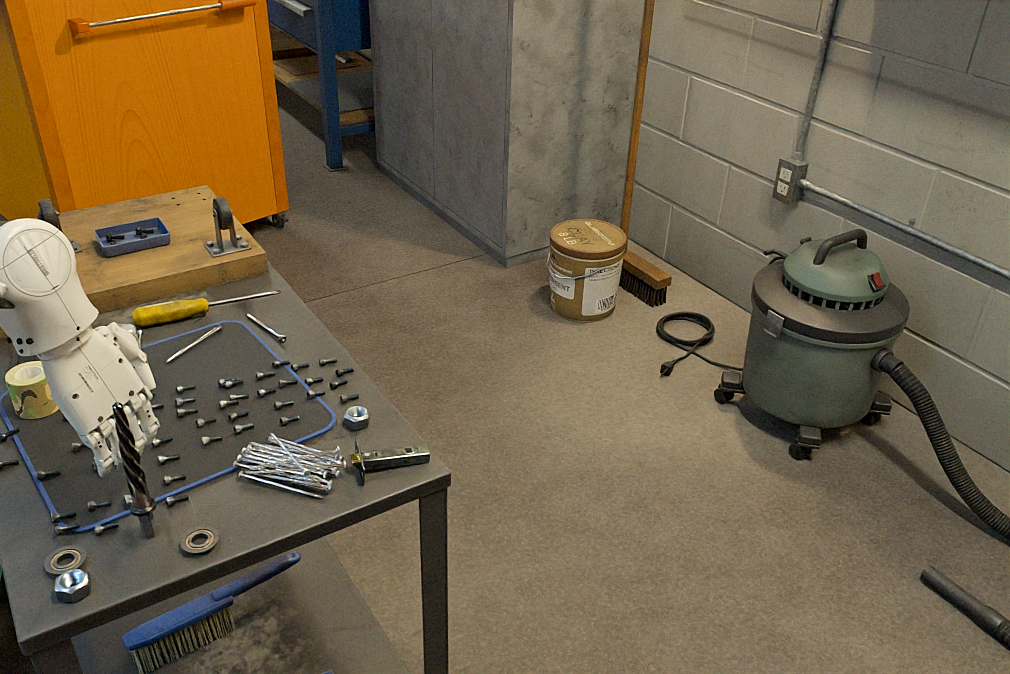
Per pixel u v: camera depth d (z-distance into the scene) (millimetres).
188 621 1344
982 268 1972
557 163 2724
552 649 1605
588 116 2704
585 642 1620
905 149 2052
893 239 2148
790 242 2419
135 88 2443
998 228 1916
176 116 2561
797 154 2287
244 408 1093
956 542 1861
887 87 2048
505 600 1696
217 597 1372
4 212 2840
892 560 1812
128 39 2377
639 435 2130
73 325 816
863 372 1968
